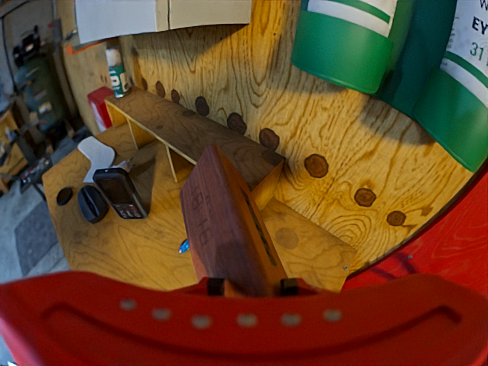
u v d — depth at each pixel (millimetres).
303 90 226
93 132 1778
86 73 815
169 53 325
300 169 310
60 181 366
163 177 407
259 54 228
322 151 264
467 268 147
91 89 898
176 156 357
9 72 808
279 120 279
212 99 338
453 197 152
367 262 326
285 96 248
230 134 343
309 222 362
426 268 216
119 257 280
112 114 489
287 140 293
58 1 589
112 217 328
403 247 238
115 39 410
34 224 1065
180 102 404
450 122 75
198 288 99
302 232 347
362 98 183
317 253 320
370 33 83
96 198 317
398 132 175
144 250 297
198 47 277
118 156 440
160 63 361
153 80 417
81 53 708
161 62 357
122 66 388
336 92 200
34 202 1215
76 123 2138
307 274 294
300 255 317
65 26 717
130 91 466
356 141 220
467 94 55
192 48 285
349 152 236
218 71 288
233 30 222
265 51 220
